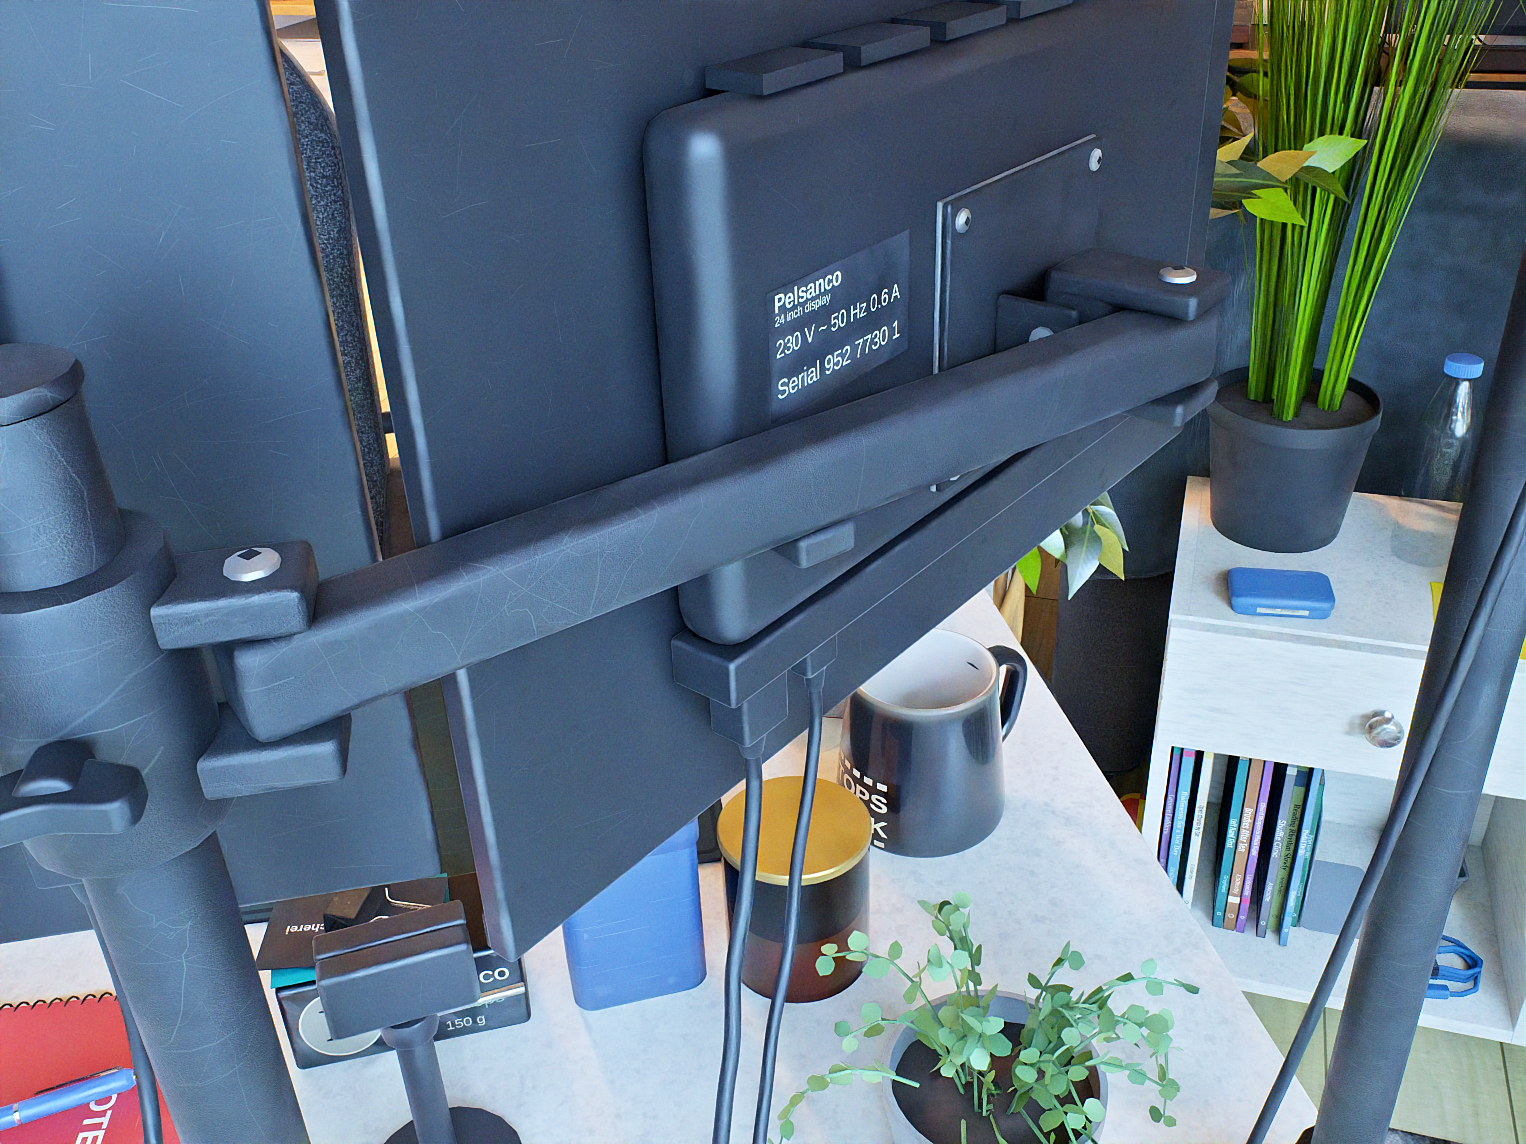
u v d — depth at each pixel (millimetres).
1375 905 486
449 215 375
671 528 404
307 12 3992
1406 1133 1515
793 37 462
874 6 490
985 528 676
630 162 421
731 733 524
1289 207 1151
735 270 425
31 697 324
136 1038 512
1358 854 1732
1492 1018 1505
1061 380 481
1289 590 1359
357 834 514
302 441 437
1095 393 494
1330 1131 538
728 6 434
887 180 473
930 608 656
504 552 379
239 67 382
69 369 312
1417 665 1296
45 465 311
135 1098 661
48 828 312
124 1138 642
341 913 672
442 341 385
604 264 425
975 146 510
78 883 473
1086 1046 576
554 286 412
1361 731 1347
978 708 762
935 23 486
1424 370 1640
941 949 739
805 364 467
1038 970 724
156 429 426
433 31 354
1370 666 1311
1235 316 1666
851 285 474
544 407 423
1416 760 322
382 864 522
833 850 677
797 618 513
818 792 715
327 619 354
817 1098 660
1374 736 1310
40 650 318
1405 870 468
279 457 438
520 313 404
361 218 362
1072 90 554
